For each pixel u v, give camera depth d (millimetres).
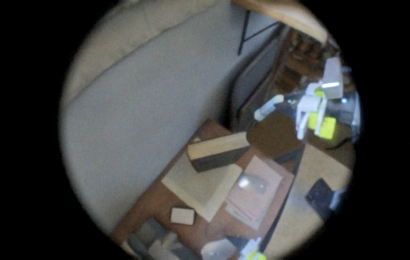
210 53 332
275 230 451
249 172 512
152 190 476
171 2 154
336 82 155
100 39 115
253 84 632
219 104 657
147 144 326
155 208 449
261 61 573
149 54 192
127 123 233
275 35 849
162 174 504
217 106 648
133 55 172
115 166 264
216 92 527
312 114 200
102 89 161
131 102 215
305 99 226
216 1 218
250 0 245
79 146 169
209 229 424
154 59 205
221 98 629
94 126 178
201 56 308
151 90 239
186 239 407
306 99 225
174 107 336
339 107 191
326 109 207
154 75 225
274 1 245
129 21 129
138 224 421
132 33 141
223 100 677
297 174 546
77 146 166
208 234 416
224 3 256
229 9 283
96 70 131
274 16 237
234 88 501
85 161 191
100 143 202
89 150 189
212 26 274
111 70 157
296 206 488
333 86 159
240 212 449
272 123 1403
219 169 515
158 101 272
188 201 463
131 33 140
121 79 177
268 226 426
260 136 1334
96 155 206
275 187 486
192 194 474
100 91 160
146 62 196
